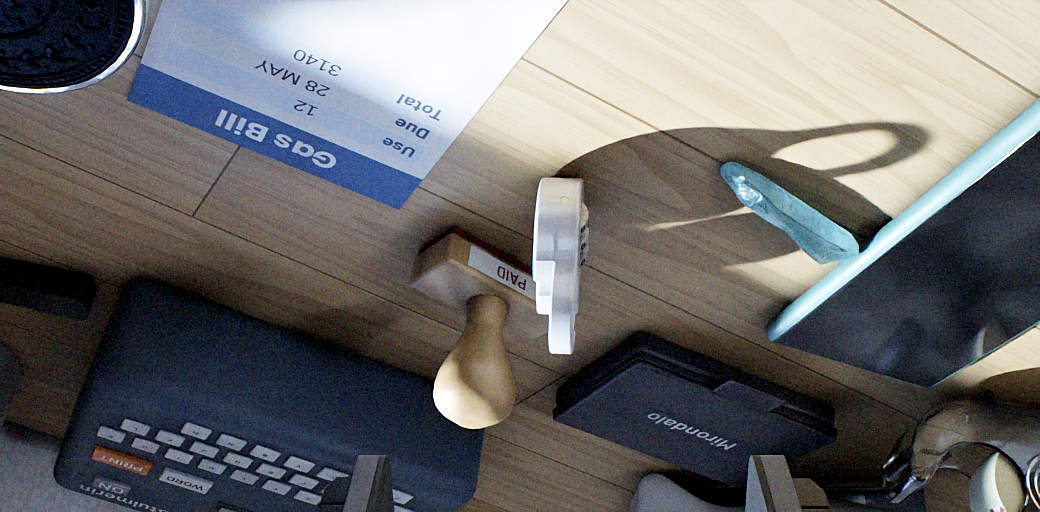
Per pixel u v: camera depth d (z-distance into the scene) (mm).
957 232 366
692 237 408
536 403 536
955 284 388
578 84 353
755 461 245
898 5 306
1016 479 441
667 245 414
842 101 339
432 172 403
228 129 401
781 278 419
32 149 434
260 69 372
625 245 419
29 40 297
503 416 414
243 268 480
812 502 237
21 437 685
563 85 355
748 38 325
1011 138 330
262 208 440
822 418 483
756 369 476
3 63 307
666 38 331
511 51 345
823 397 485
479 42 345
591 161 383
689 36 329
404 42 350
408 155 396
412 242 442
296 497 538
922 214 363
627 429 505
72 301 502
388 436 506
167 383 479
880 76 329
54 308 511
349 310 494
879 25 313
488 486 629
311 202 431
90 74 305
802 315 421
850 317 416
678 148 370
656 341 464
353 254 456
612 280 439
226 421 486
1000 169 338
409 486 508
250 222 450
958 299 395
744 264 416
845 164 362
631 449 559
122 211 460
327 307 495
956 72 322
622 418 497
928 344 421
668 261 423
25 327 564
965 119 337
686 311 448
